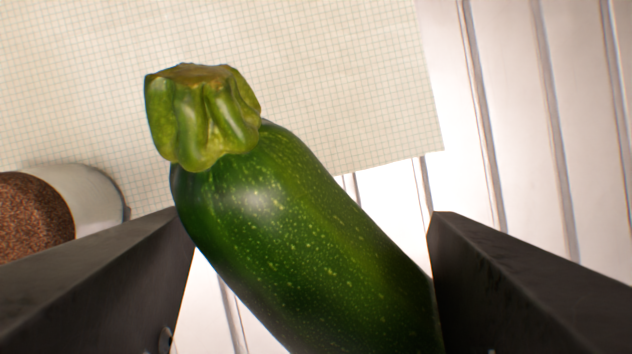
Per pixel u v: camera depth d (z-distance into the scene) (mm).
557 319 53
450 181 359
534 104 356
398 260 108
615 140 361
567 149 361
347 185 369
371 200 358
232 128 87
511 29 350
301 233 92
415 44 348
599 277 67
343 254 96
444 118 355
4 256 248
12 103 341
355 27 346
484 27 349
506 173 360
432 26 348
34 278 63
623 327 51
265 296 96
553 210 365
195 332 363
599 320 53
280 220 90
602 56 355
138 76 343
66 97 343
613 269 371
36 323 52
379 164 356
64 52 339
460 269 91
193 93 85
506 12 349
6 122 342
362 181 357
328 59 347
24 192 246
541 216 365
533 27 363
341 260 96
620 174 364
